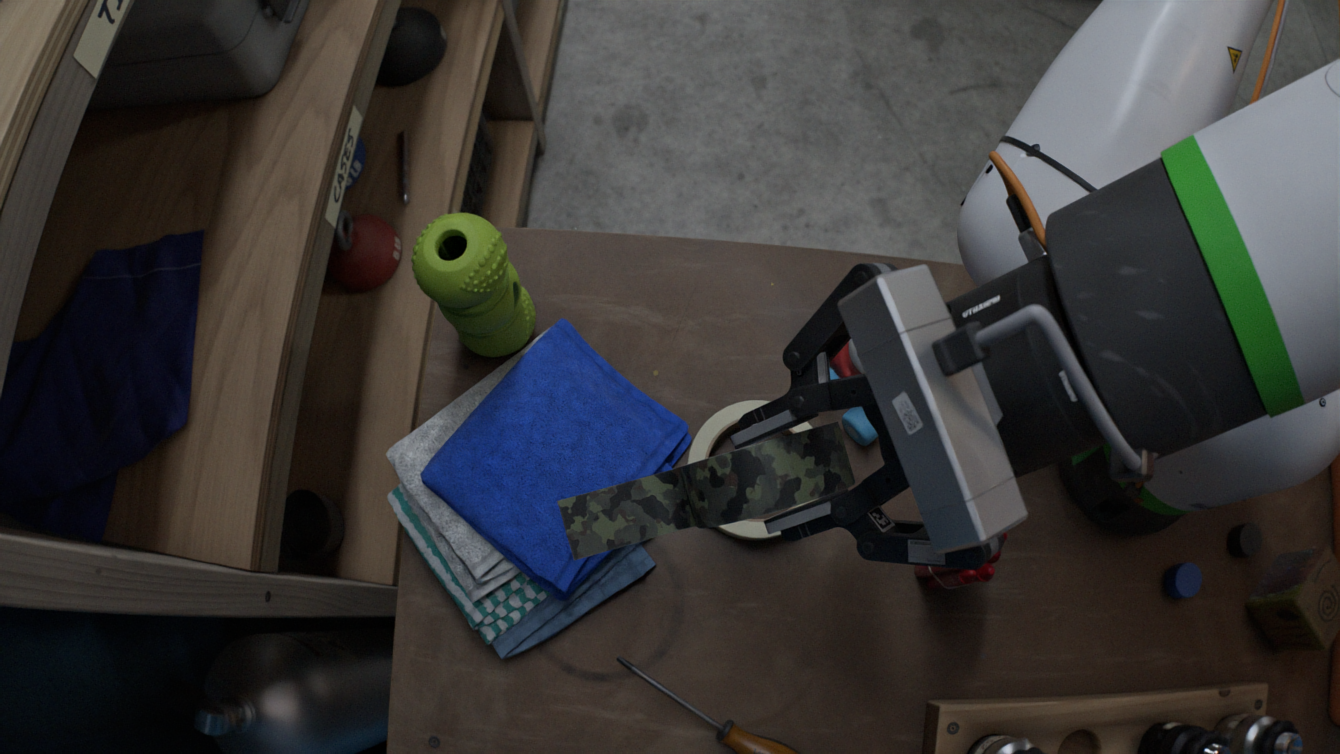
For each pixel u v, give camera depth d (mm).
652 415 648
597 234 696
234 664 836
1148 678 607
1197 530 638
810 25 1781
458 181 1118
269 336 652
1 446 573
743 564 632
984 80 1755
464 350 671
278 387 648
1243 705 563
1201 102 409
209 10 579
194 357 648
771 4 1795
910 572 631
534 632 605
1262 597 599
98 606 399
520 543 579
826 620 622
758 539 627
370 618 1462
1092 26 442
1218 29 396
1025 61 1774
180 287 660
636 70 1744
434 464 591
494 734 598
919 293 262
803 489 380
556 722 602
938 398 253
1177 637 615
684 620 622
